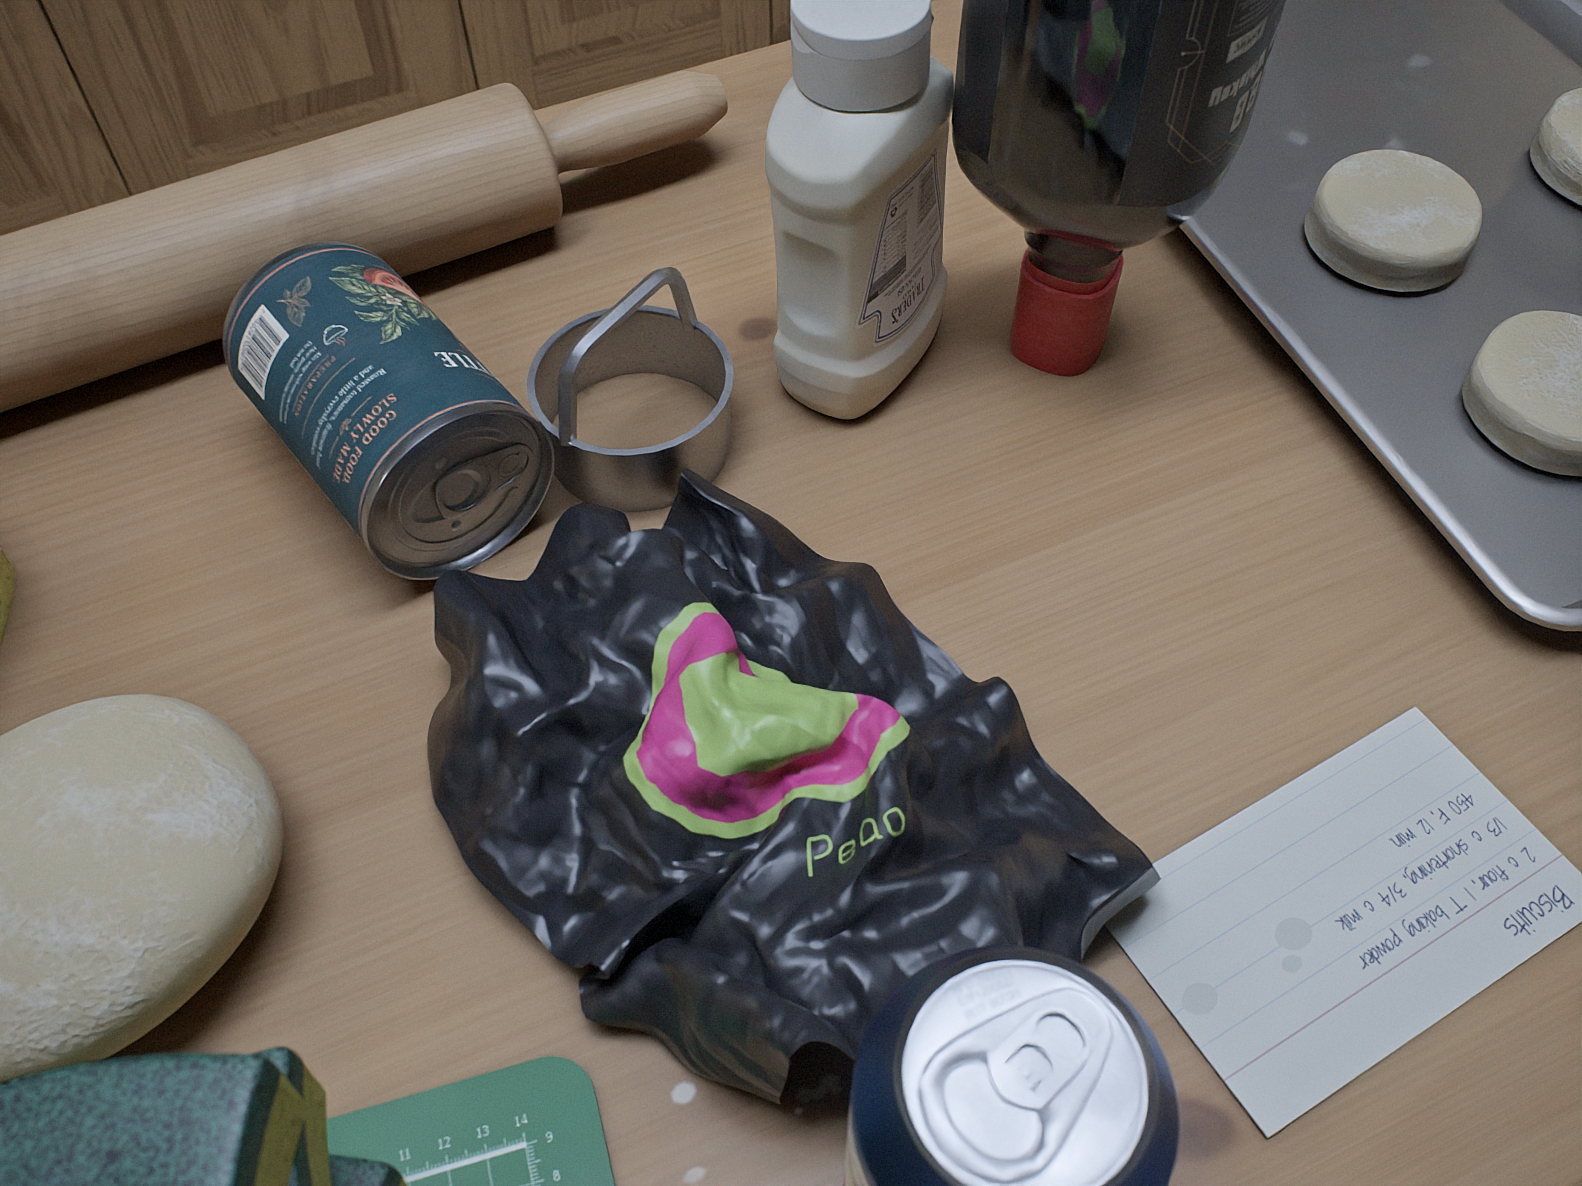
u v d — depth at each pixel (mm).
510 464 468
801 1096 383
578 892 402
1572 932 409
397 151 525
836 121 431
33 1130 245
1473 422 519
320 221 517
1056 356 527
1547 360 507
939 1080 267
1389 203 555
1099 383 532
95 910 357
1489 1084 385
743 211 588
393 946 408
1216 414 523
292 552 488
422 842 426
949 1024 273
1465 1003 398
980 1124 263
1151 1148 264
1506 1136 377
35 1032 352
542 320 552
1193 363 538
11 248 494
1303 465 509
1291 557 486
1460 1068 387
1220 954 405
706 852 398
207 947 371
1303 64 641
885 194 450
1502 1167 373
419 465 441
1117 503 499
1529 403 495
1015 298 558
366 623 471
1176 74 395
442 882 419
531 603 451
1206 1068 387
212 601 477
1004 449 514
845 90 424
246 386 480
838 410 513
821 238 454
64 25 1539
